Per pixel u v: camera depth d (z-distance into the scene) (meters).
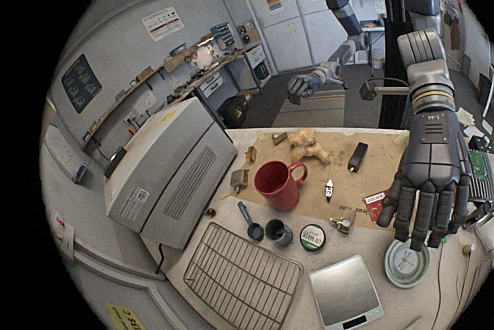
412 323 0.099
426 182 0.103
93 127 0.813
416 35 0.119
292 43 2.523
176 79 1.748
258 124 2.098
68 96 0.487
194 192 0.388
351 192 0.316
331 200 0.322
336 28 2.050
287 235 0.267
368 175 0.324
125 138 1.263
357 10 1.632
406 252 0.192
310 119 1.762
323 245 0.270
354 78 2.053
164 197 0.309
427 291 0.129
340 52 0.509
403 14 0.277
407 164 0.127
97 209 0.341
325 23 2.049
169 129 0.313
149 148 0.274
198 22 1.806
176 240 0.332
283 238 0.256
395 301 0.151
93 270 0.100
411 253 0.186
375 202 0.280
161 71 1.532
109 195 0.228
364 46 0.553
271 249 0.298
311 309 0.199
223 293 0.259
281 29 2.360
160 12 1.218
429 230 0.197
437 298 0.105
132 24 0.954
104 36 0.679
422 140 0.119
